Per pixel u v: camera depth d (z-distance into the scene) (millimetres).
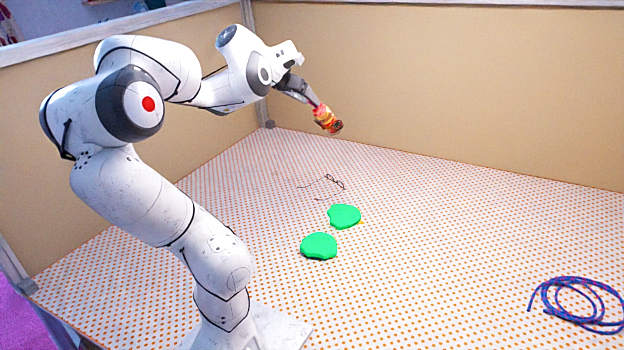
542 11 1302
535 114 1468
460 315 1060
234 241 771
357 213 1423
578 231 1299
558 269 1170
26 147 1201
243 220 1473
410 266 1221
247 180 1706
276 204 1543
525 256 1223
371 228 1384
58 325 1363
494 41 1415
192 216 751
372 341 1013
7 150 1160
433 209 1449
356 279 1192
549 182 1539
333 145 1919
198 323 1098
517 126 1521
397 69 1646
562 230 1308
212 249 745
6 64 1079
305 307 1118
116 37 650
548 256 1216
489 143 1608
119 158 621
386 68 1667
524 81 1431
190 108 1714
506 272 1174
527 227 1332
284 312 1109
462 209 1437
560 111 1421
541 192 1489
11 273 1204
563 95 1392
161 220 676
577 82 1352
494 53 1435
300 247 1282
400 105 1719
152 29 1476
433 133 1708
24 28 4076
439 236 1325
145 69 660
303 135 2033
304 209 1504
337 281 1191
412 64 1604
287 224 1435
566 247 1242
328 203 1525
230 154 1915
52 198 1299
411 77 1633
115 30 1318
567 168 1506
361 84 1763
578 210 1388
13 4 3953
